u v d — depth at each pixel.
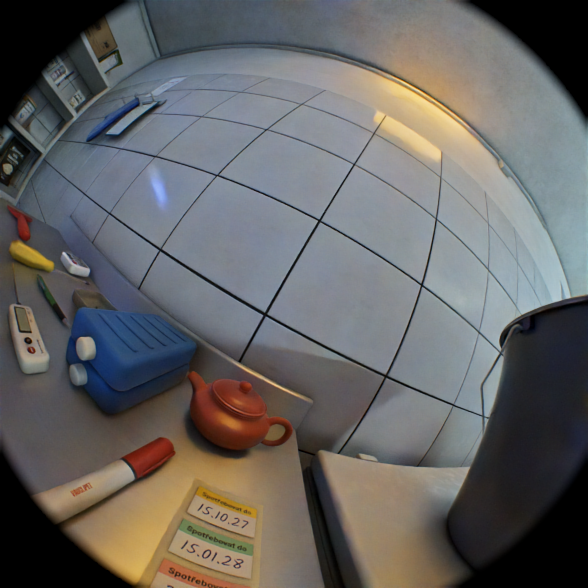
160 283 0.296
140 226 0.308
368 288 0.328
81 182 0.310
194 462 0.105
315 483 0.171
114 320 0.132
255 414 0.162
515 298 0.380
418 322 0.327
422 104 0.541
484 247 0.387
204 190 0.334
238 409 0.153
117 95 0.424
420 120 0.486
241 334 0.297
